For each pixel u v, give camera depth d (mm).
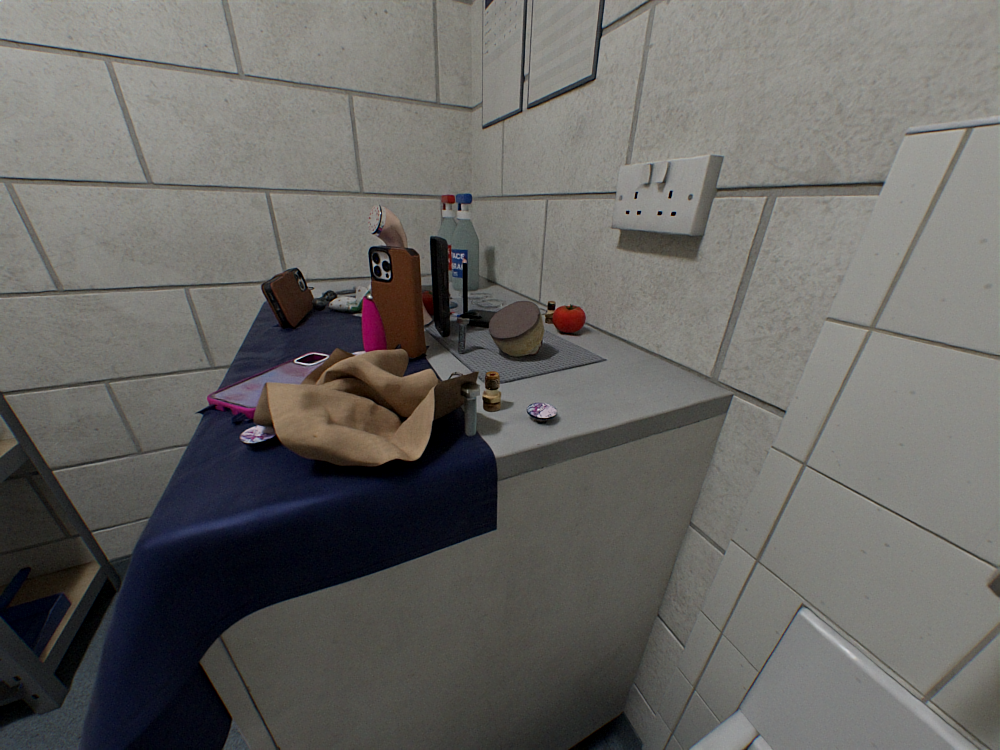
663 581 590
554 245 744
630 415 389
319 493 268
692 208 432
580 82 598
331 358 370
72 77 696
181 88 761
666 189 460
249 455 309
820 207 341
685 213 441
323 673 336
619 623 583
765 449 422
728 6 386
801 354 374
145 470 1020
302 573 276
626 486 428
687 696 593
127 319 873
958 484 286
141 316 882
